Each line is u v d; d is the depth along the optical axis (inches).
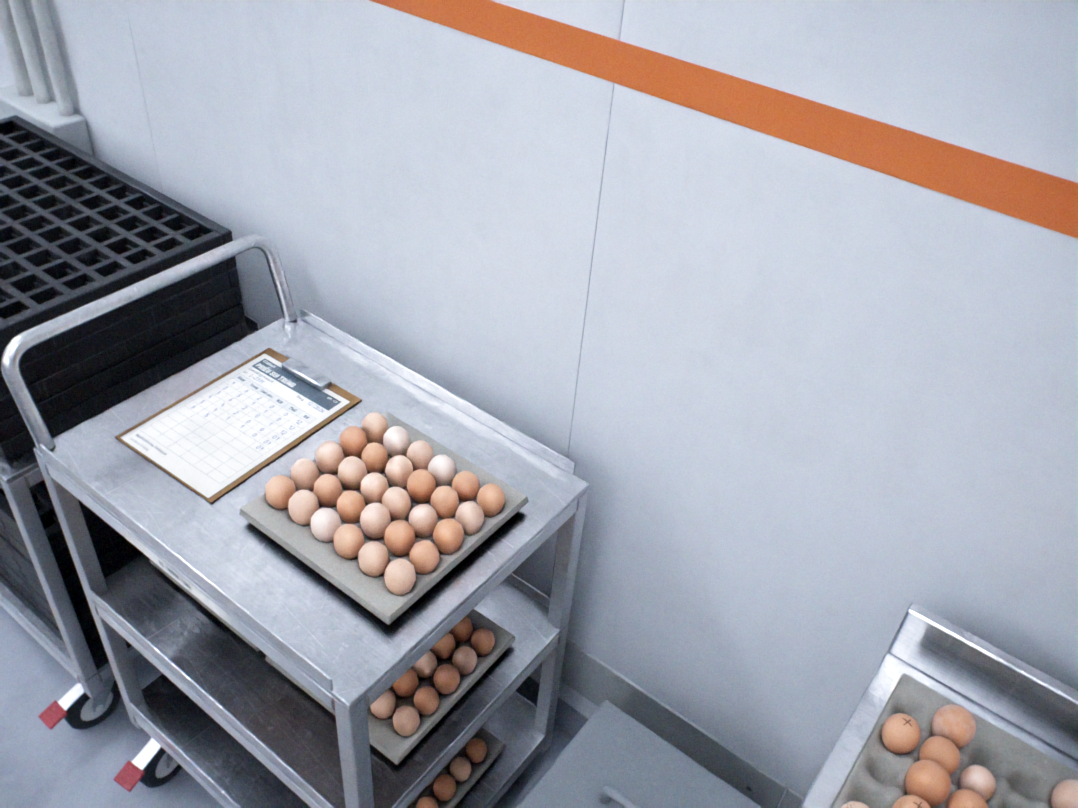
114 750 79.43
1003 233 40.26
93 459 56.22
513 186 56.52
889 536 51.45
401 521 50.69
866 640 56.06
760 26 42.59
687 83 46.13
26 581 75.44
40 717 76.77
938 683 48.92
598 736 64.22
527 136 54.03
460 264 62.77
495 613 66.11
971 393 44.58
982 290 41.96
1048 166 37.96
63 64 82.83
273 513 52.41
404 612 49.05
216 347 72.87
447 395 62.34
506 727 74.12
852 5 39.72
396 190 63.27
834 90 41.87
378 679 45.89
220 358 64.81
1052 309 40.48
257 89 67.46
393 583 48.07
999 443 44.89
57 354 61.81
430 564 49.54
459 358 67.59
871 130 41.64
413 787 55.77
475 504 52.24
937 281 43.05
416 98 58.09
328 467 54.89
